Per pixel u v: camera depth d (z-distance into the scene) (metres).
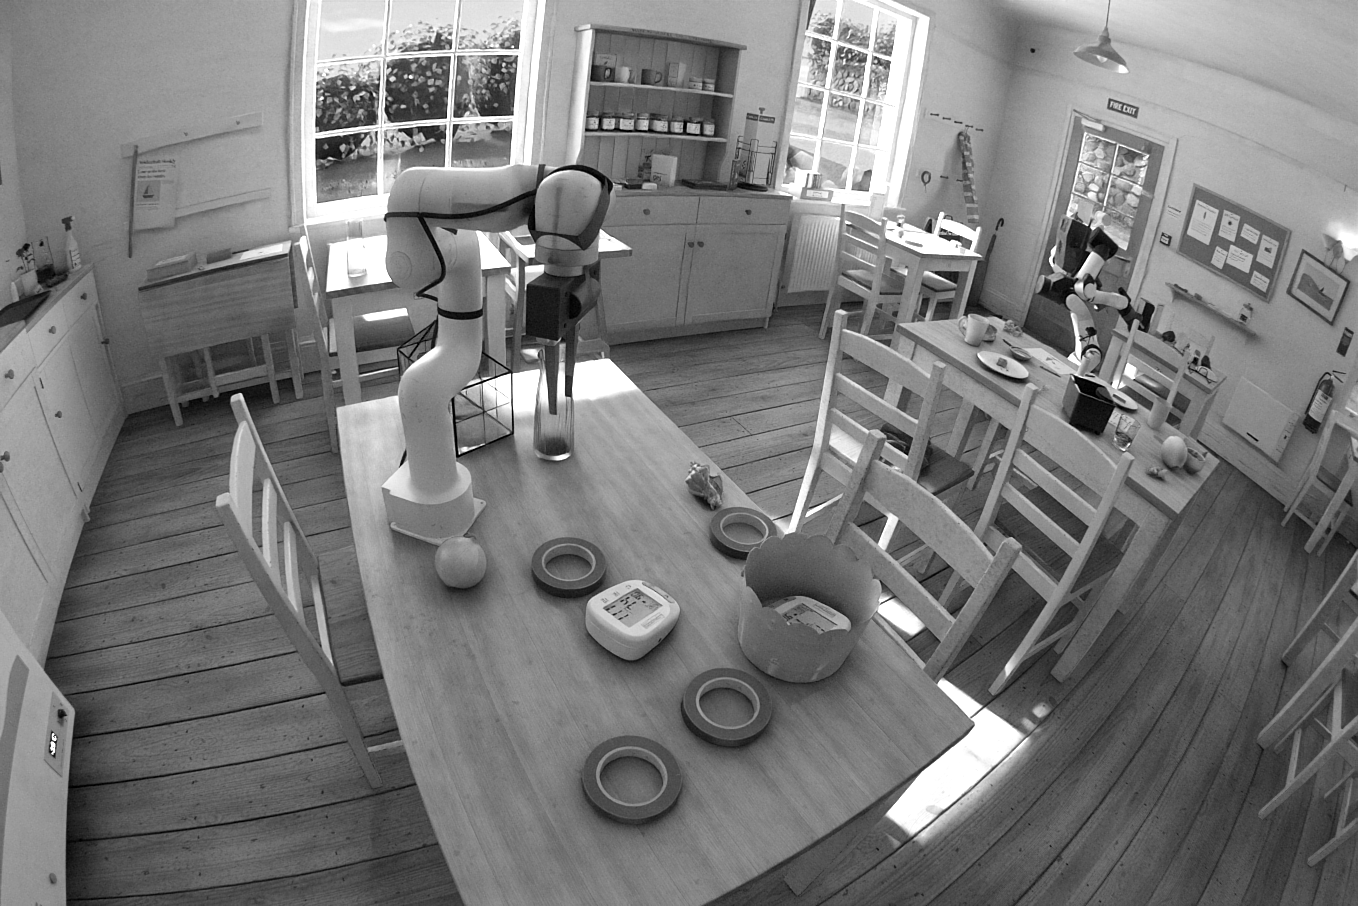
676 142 3.293
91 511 1.676
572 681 0.766
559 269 0.702
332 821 1.091
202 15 1.599
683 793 0.645
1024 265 4.835
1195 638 1.866
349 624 1.103
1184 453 1.435
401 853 1.083
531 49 2.687
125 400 2.232
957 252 3.552
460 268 0.845
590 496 1.100
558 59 2.698
